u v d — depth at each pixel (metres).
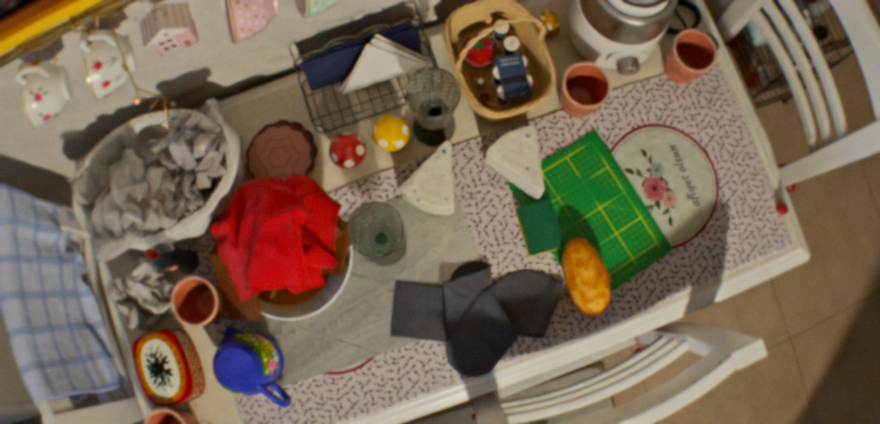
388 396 1.114
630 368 1.180
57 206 1.146
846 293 1.903
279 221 1.002
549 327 1.137
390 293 1.141
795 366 1.864
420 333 1.129
